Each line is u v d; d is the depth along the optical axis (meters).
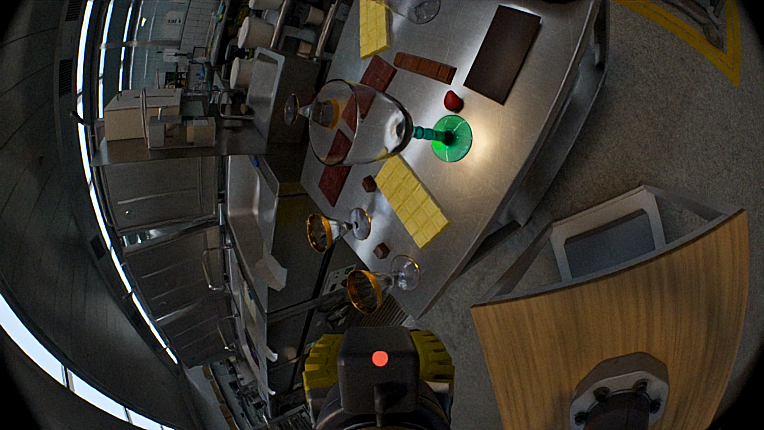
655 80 0.511
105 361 1.591
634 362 0.160
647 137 0.594
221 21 2.156
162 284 1.309
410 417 0.060
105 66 2.276
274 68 1.064
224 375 6.744
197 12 2.507
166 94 0.692
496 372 0.339
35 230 0.774
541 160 0.779
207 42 2.918
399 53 0.378
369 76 0.438
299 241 0.916
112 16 1.814
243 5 2.104
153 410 2.334
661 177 0.566
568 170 0.874
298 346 1.527
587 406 0.183
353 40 0.471
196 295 1.640
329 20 1.225
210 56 2.642
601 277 0.234
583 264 0.663
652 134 0.575
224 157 1.374
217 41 2.153
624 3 0.496
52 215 1.193
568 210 0.889
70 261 1.523
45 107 0.847
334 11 1.200
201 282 1.631
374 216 0.479
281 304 1.087
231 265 1.691
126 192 0.918
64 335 0.850
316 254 1.032
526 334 0.304
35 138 0.744
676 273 0.147
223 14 2.027
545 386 0.272
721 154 0.307
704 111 0.348
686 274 0.135
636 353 0.171
